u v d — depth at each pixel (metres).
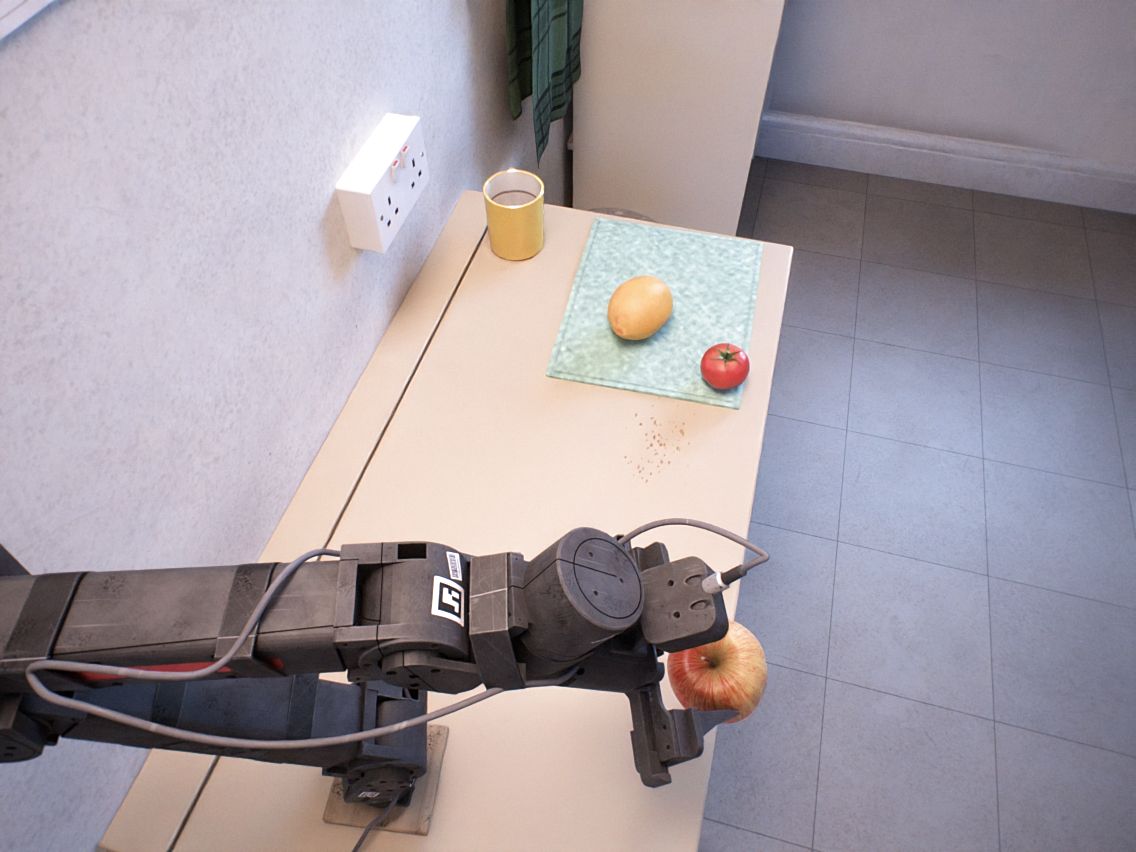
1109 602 1.633
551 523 0.886
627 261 1.133
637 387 0.995
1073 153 2.283
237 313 0.731
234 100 0.664
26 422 0.529
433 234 1.153
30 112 0.483
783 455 1.851
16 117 0.475
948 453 1.853
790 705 1.511
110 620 0.425
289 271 0.801
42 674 0.409
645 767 0.509
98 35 0.519
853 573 1.673
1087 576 1.668
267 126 0.715
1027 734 1.479
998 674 1.545
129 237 0.582
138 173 0.578
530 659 0.459
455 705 0.443
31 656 0.409
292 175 0.770
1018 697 1.519
